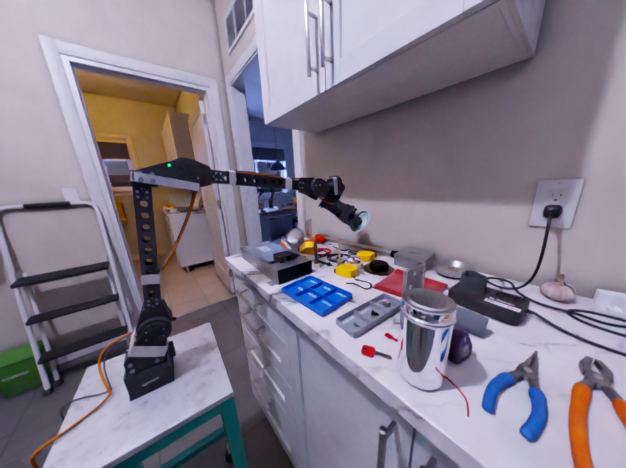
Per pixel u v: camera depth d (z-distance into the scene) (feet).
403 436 1.065
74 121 4.415
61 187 4.495
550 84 1.527
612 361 1.049
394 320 1.445
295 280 2.134
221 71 5.991
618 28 1.280
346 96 2.119
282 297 1.819
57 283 4.708
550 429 0.783
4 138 3.942
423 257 2.222
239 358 4.849
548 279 1.739
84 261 4.920
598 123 1.404
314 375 1.763
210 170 1.687
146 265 1.555
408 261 2.265
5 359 4.117
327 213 3.738
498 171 1.846
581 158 1.487
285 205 14.848
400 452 1.105
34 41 3.958
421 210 2.438
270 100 2.763
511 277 1.924
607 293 1.445
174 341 2.207
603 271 1.511
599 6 1.314
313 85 2.076
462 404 0.886
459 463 0.764
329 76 1.899
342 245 3.267
